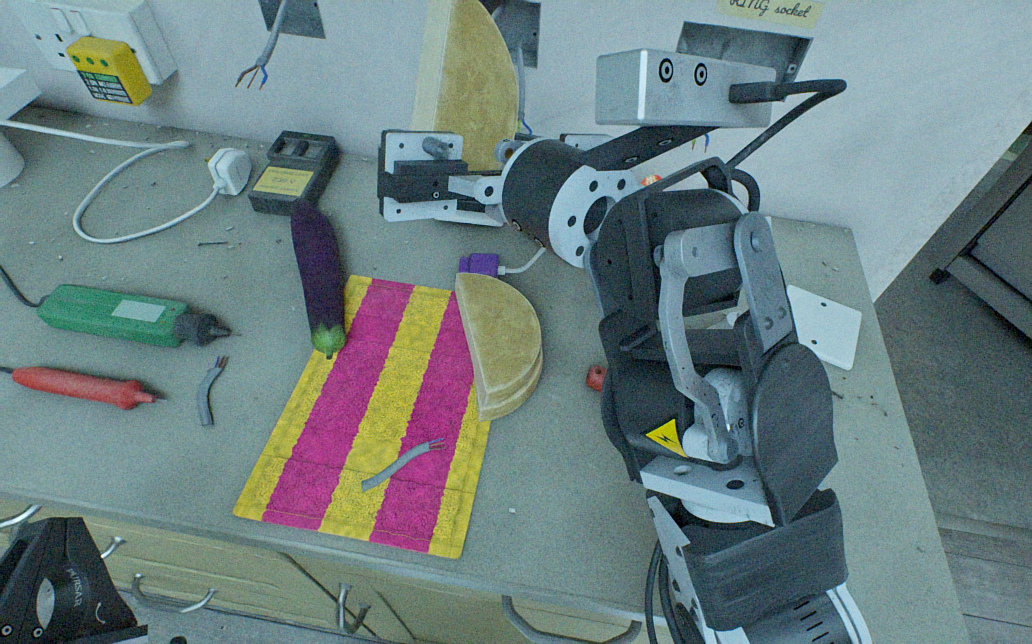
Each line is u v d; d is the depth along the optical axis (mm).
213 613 1202
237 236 657
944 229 2121
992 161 628
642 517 479
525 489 488
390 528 458
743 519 256
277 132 763
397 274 634
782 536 248
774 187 703
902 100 593
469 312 526
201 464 486
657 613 433
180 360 549
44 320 550
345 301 600
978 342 1787
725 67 221
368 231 674
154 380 534
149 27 653
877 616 441
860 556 469
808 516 249
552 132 693
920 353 1747
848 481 510
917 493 506
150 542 654
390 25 619
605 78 207
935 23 531
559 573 447
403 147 282
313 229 609
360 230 674
